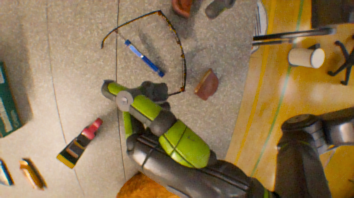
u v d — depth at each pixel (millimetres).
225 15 225
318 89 1339
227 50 245
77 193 340
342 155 1855
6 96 220
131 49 213
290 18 1069
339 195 2449
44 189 331
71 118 264
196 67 252
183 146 93
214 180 86
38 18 197
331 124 209
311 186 116
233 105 281
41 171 307
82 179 321
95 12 207
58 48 219
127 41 205
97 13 208
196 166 92
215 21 228
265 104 1330
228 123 294
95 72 240
